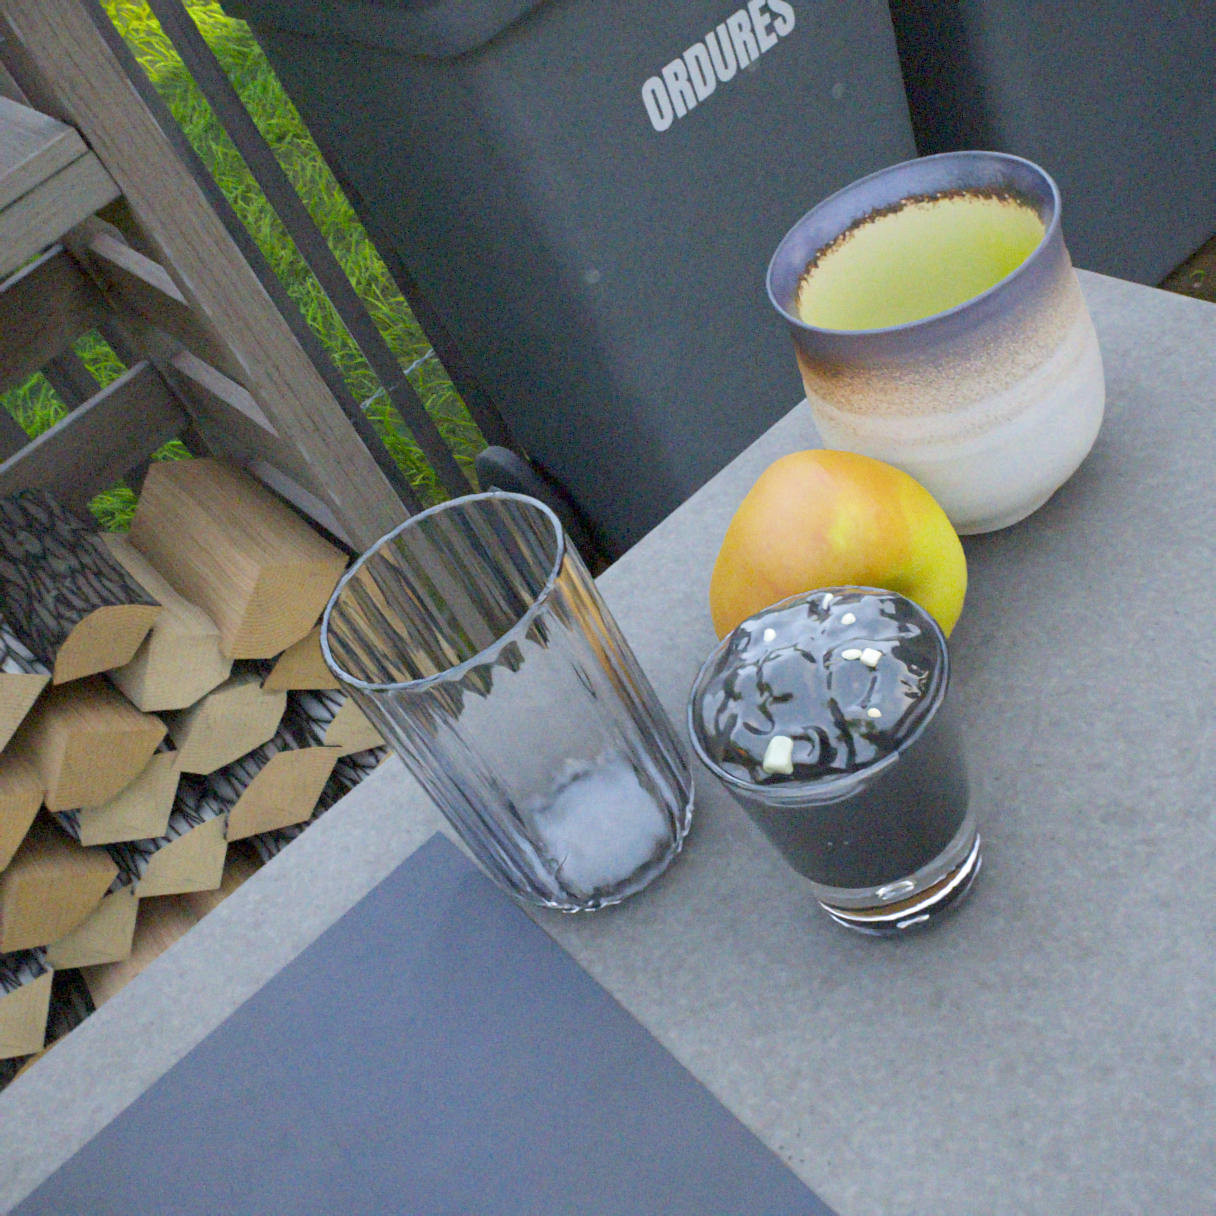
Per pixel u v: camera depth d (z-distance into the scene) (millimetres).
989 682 415
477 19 1138
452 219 1434
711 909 397
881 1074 347
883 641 325
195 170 1707
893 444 418
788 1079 355
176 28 1640
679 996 382
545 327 1454
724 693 337
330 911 450
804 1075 354
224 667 1410
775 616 343
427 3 1122
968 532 457
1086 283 521
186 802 1493
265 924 457
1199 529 424
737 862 405
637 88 1272
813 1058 356
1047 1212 312
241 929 459
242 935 457
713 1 1283
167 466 1585
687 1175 347
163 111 1663
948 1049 345
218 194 1732
